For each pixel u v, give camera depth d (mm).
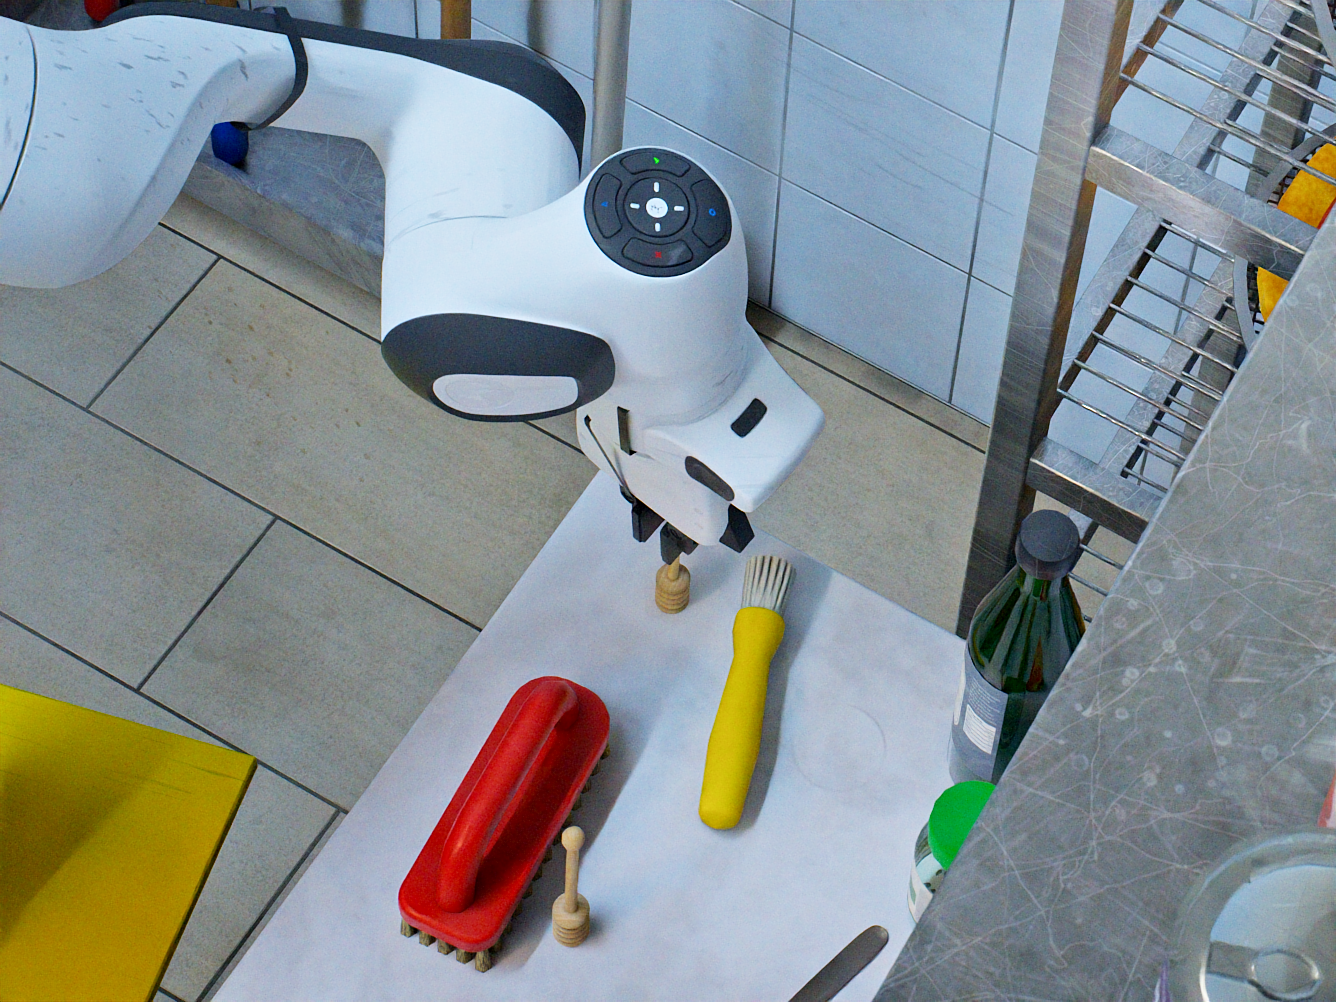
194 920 2673
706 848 1816
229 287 3057
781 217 3009
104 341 3002
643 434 1636
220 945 2662
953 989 1124
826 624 1914
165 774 1966
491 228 1547
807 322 3106
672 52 2918
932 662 1907
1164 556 1243
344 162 3025
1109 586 2983
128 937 1901
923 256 2943
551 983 1756
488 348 1536
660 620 1901
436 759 1828
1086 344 2040
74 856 1927
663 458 1651
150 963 1893
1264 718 1205
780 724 1869
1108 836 1167
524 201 1569
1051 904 1148
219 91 1487
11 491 2894
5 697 1984
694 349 1572
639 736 1853
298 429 2972
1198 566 1242
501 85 1594
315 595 2870
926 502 3012
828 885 1812
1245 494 1265
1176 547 1246
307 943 1752
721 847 1818
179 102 1456
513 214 1562
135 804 1952
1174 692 1207
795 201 2981
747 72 2884
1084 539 2368
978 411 3067
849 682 1892
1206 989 1013
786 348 3099
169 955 1901
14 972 1880
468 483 2960
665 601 1894
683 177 1546
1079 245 1840
